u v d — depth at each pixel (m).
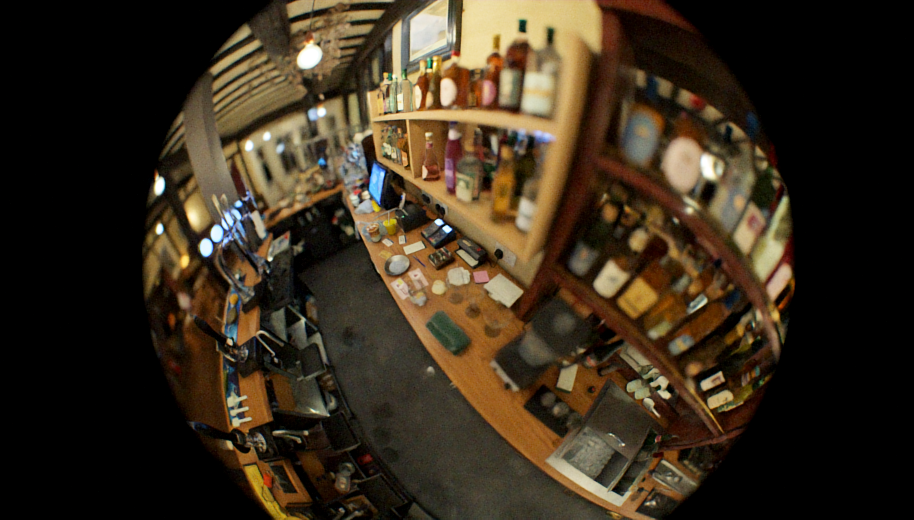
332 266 2.312
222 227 0.380
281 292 0.825
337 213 2.375
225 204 0.364
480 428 1.135
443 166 1.000
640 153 0.226
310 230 1.937
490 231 0.625
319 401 0.813
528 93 0.301
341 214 2.429
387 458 0.848
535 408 0.553
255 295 0.662
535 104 0.308
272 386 0.617
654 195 0.220
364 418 1.085
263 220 1.528
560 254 0.551
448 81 0.433
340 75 1.914
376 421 1.090
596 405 0.518
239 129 1.271
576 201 0.390
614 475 0.234
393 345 1.640
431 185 0.867
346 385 1.274
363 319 1.804
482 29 0.351
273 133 2.421
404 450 0.936
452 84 0.436
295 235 1.926
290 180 3.689
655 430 0.313
